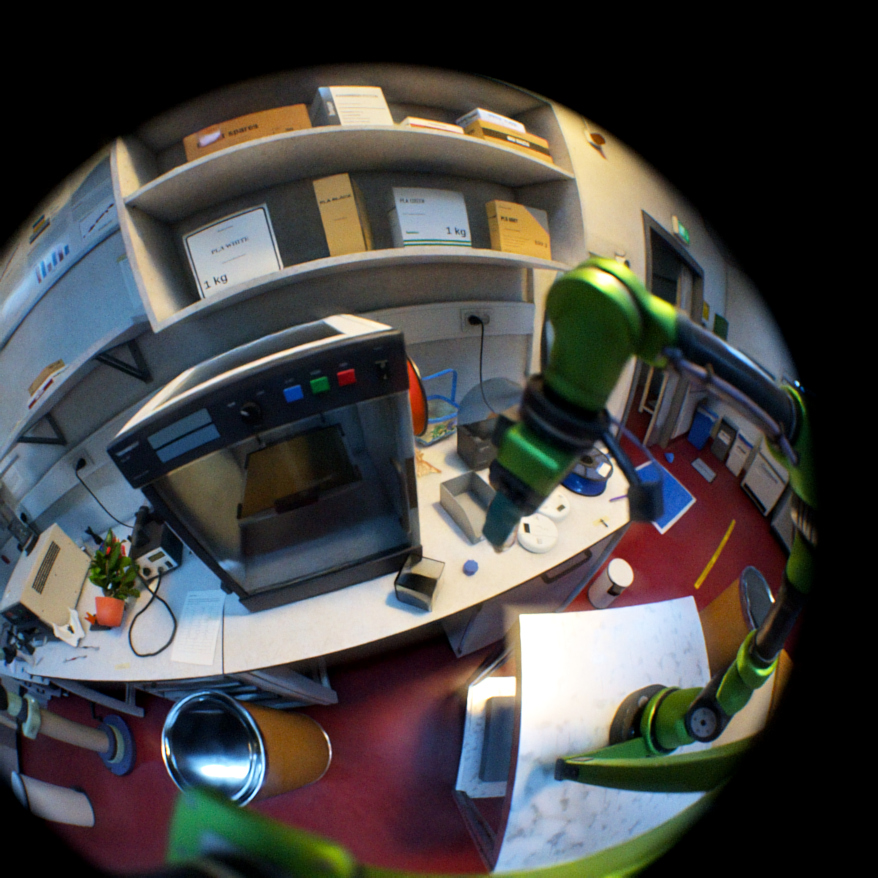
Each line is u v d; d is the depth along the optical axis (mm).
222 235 353
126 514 990
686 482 1516
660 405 1527
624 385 1046
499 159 234
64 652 529
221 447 316
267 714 756
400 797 784
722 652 397
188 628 585
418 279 702
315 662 1205
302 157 248
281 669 731
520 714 361
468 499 720
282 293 651
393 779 855
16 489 607
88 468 709
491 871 146
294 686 766
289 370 276
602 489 636
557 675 385
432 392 1024
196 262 381
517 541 605
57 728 491
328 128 149
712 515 1187
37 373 420
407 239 473
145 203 180
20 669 546
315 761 817
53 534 636
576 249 412
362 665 1286
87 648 547
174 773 466
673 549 1196
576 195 246
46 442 549
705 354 51
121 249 330
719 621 476
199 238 338
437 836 601
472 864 436
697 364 59
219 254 387
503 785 644
